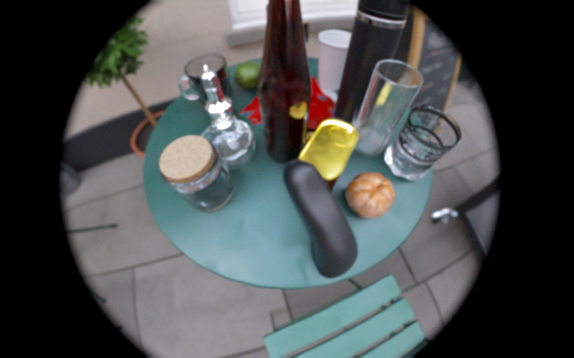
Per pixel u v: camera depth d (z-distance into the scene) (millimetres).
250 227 290
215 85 328
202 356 722
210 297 851
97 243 983
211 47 936
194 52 929
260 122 401
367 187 256
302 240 278
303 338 418
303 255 267
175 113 432
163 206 313
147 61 879
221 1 771
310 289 858
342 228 193
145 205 1103
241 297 850
